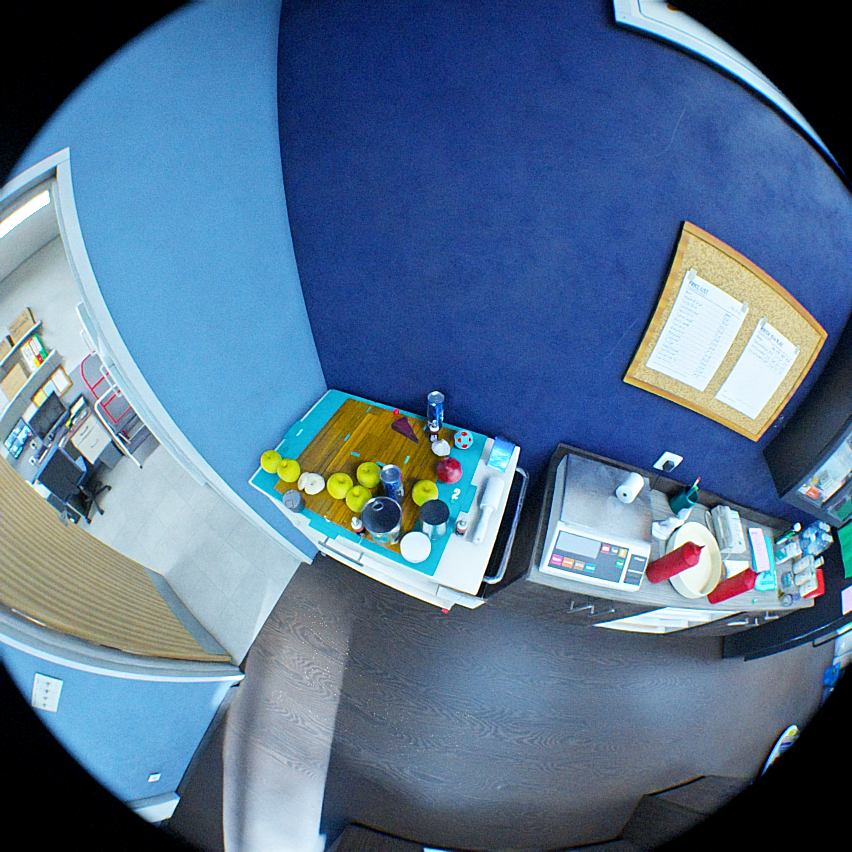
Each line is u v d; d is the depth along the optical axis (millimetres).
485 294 658
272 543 1531
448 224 557
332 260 741
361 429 1001
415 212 559
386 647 1156
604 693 837
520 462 1055
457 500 814
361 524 686
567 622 1093
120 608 502
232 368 708
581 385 719
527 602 969
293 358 957
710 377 477
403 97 325
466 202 501
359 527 680
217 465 737
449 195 501
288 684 932
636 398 657
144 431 1856
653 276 429
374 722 837
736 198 176
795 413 325
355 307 845
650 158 247
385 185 523
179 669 535
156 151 183
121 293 305
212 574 1313
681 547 500
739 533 579
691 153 178
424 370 926
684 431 632
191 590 1198
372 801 434
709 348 436
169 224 338
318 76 277
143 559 1239
